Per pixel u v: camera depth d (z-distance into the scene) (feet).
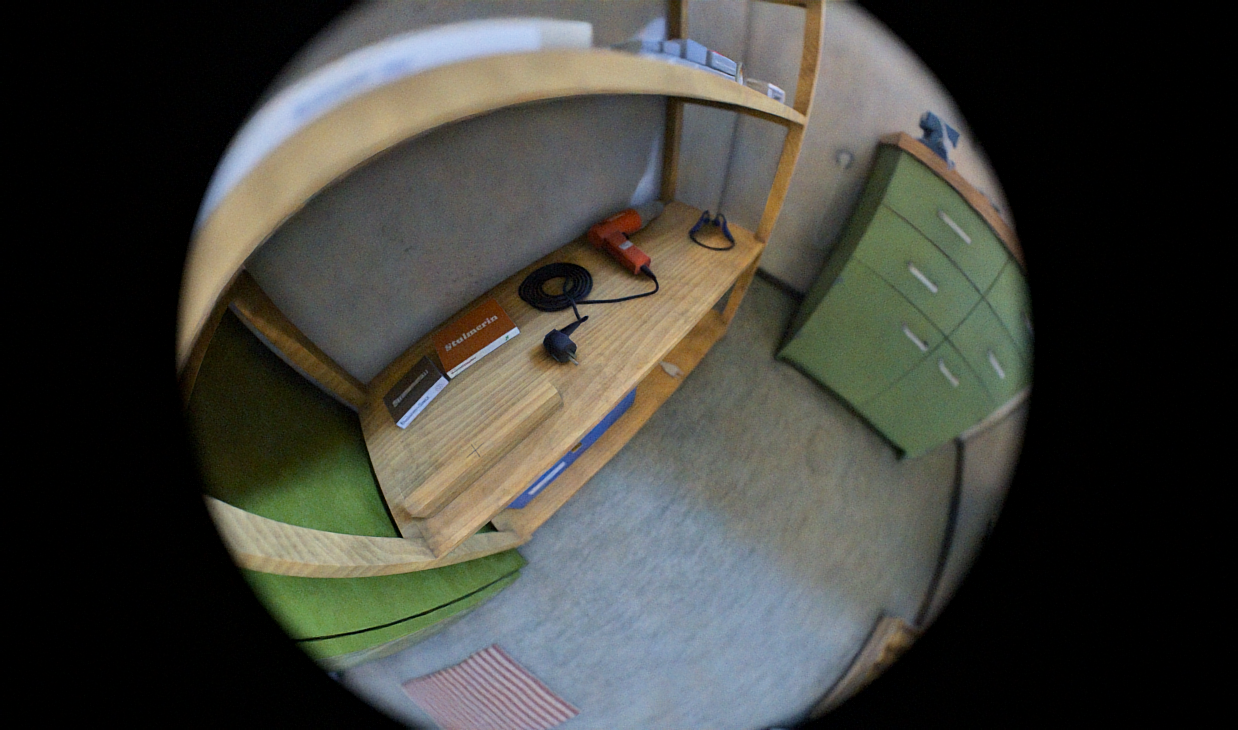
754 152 2.592
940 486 1.371
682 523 1.964
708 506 2.032
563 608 1.530
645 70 0.260
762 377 2.786
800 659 0.819
